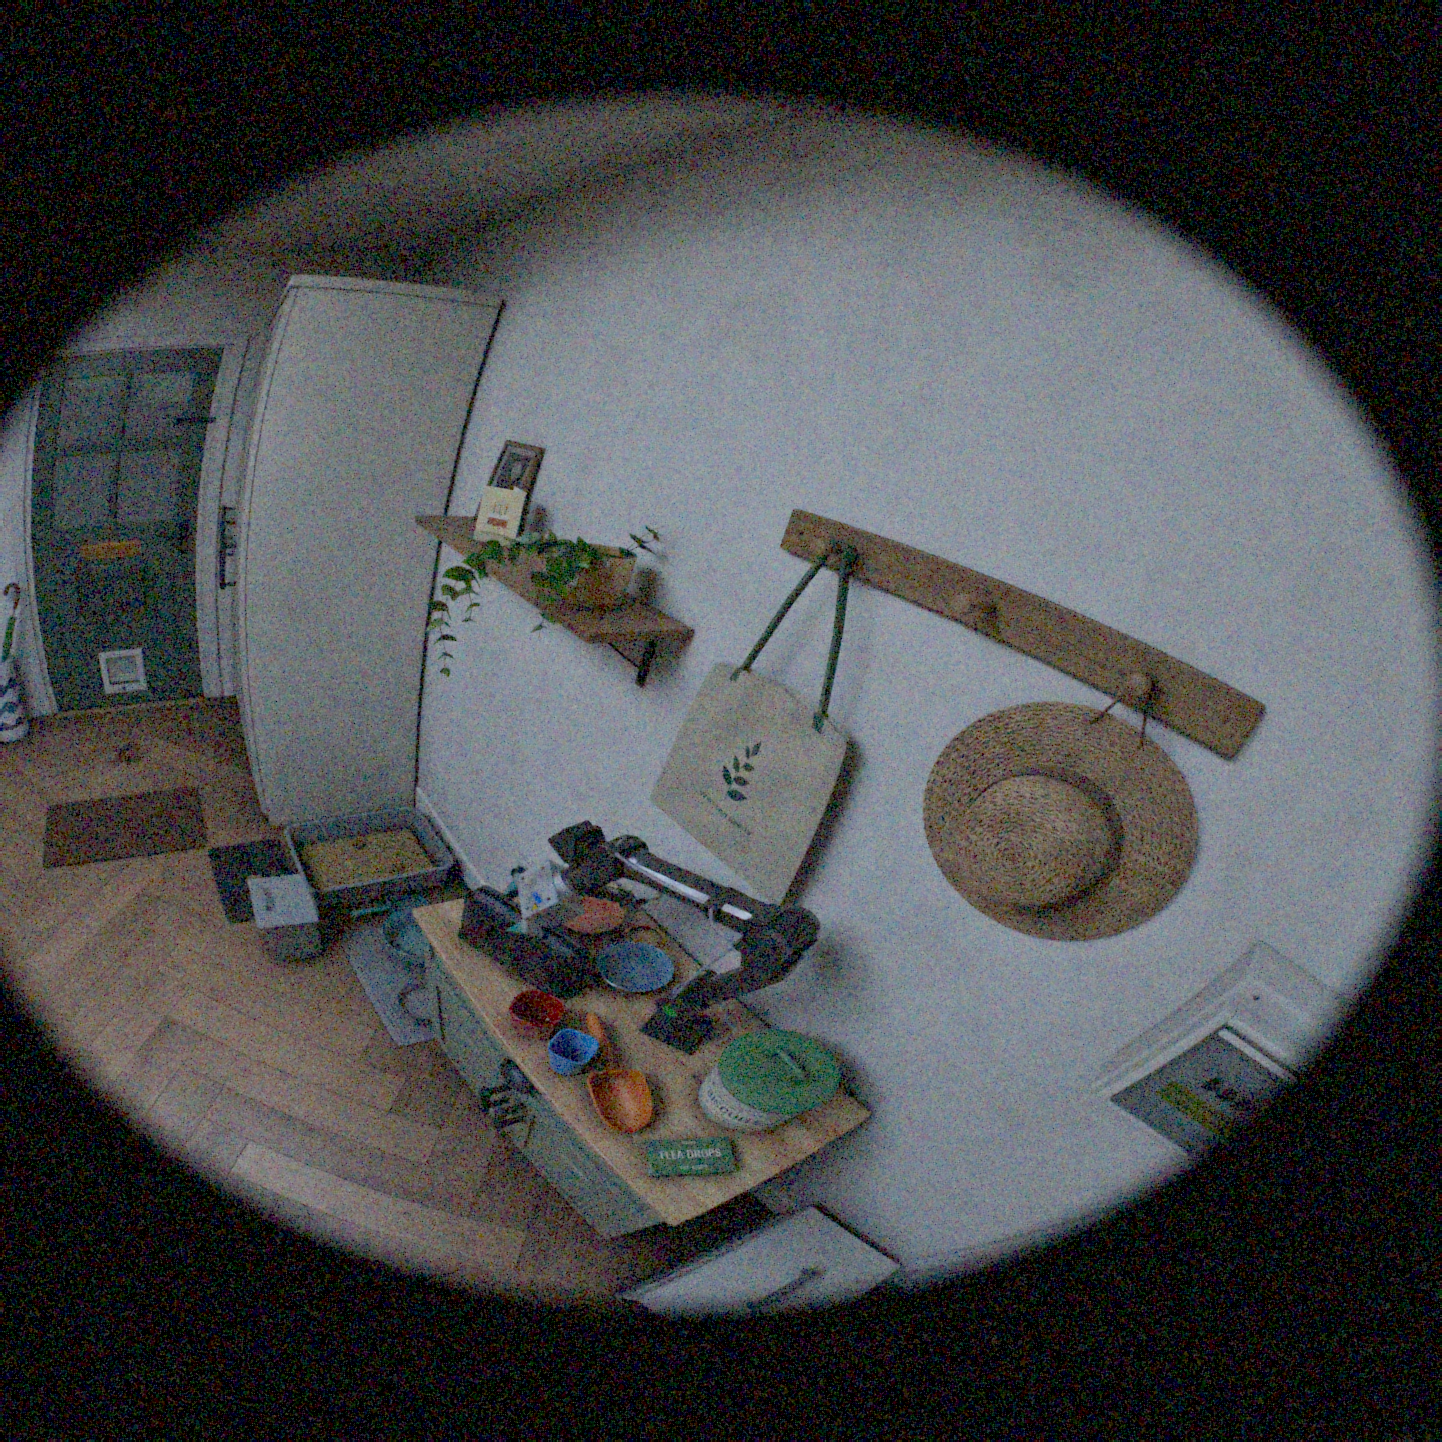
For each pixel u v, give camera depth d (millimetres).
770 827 917
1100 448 540
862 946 879
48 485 1662
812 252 736
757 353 865
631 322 1079
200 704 2676
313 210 1219
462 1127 1212
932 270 611
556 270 1270
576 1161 844
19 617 1863
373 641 1951
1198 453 459
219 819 2026
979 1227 675
